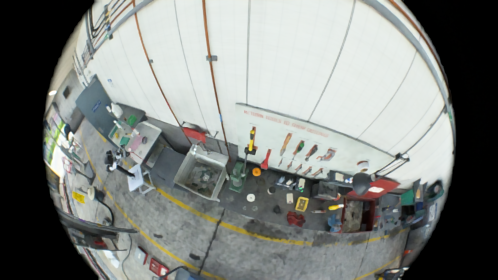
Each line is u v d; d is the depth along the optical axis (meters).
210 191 1.673
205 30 0.446
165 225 1.712
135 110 1.493
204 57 0.616
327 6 0.237
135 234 1.425
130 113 1.461
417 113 0.281
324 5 0.239
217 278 1.242
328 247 1.528
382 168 0.788
